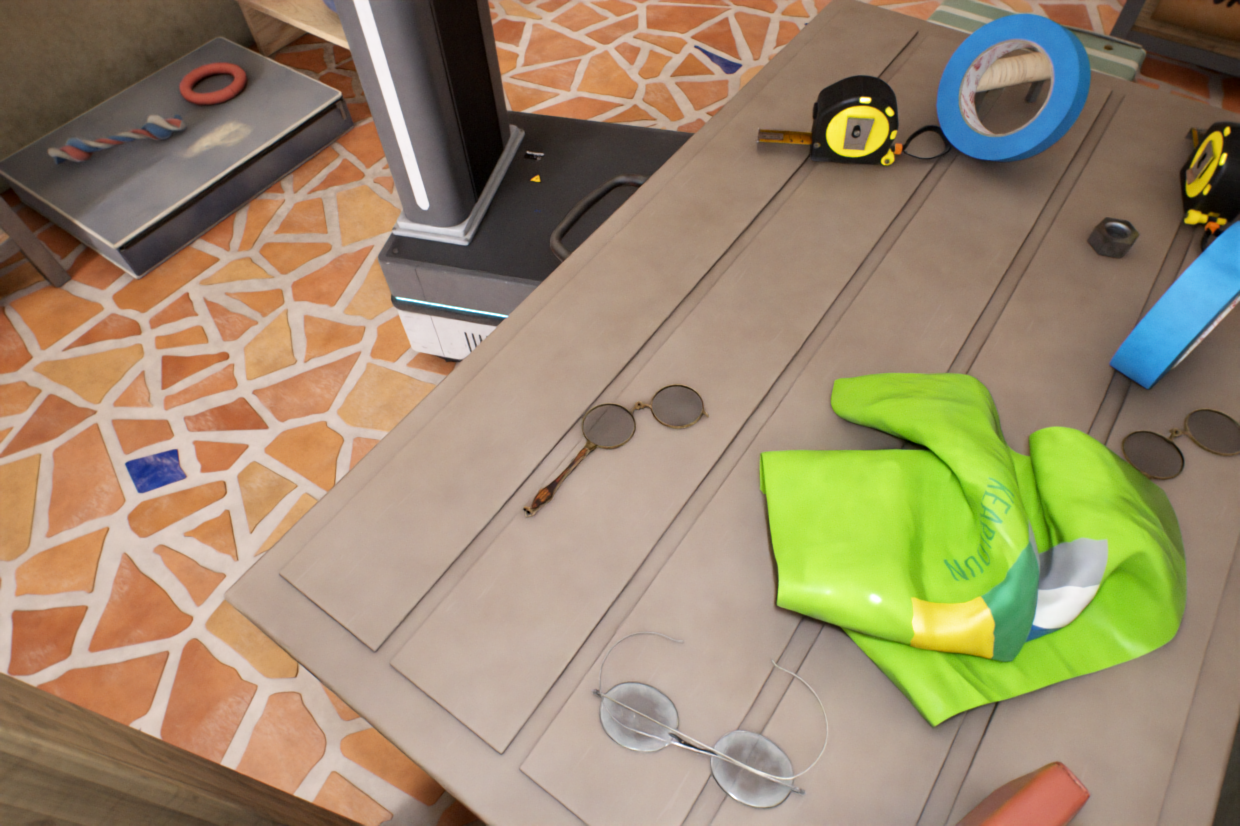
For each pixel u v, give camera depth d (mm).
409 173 1066
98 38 1645
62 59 1609
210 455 1237
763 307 633
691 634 480
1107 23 1860
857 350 604
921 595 432
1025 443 551
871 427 548
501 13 1979
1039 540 490
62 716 398
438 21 948
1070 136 745
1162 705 448
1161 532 461
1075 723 444
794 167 732
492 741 449
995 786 427
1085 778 427
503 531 525
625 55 1849
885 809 422
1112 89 790
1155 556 438
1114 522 442
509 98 1765
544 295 652
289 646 488
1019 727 443
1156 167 715
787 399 580
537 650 478
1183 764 432
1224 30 1625
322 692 1020
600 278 657
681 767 437
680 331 621
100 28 1640
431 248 1140
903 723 447
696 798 428
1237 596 486
